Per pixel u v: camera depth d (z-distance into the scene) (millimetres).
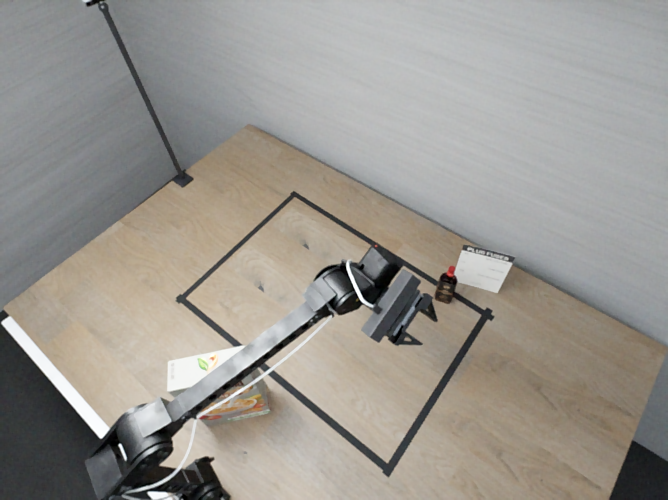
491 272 1362
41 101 2110
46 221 2421
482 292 1439
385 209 1667
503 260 1297
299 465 1165
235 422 1237
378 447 1181
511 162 1322
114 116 2449
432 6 1144
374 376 1294
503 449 1163
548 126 1170
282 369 1321
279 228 1639
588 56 996
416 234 1591
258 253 1577
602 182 1184
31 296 1518
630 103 1009
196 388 718
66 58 2109
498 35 1089
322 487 1132
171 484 912
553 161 1232
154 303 1477
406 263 1520
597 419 1195
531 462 1142
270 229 1638
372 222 1634
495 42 1106
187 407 704
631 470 1851
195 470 982
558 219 1358
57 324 1449
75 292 1518
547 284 1444
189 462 1183
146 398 1290
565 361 1292
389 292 725
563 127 1146
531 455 1151
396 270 812
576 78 1044
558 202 1315
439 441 1182
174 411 704
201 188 1781
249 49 1729
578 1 936
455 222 1667
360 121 1613
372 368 1308
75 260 1599
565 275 1500
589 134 1116
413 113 1430
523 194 1376
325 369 1314
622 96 1009
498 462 1145
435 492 1113
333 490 1127
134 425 684
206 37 1853
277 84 1770
